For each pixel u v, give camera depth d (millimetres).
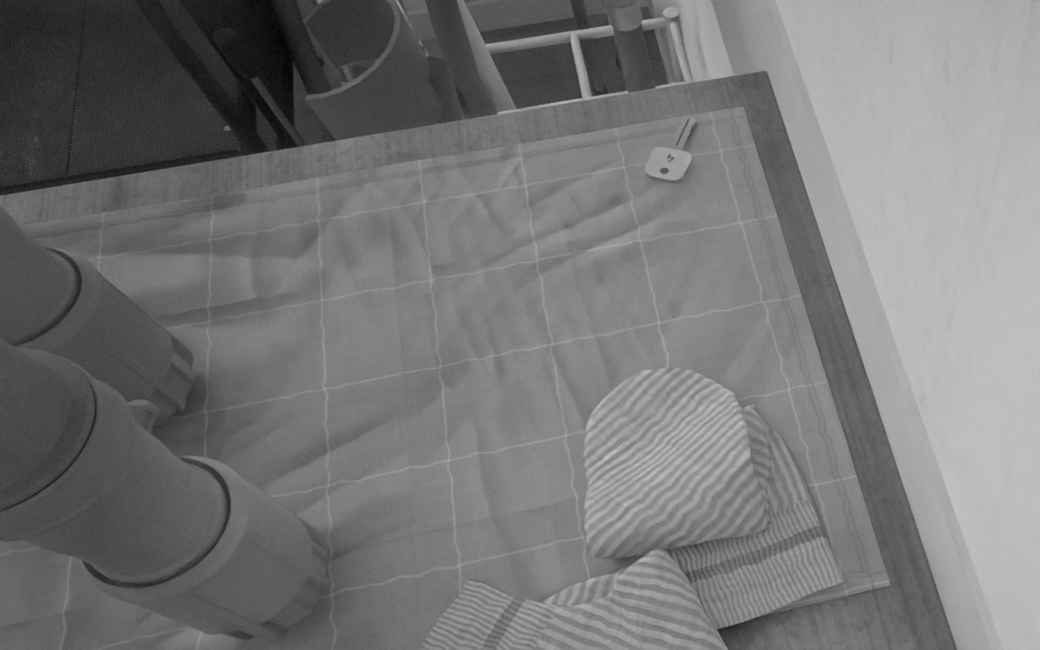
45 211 449
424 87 538
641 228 450
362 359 415
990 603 315
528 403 407
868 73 310
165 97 1050
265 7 1111
